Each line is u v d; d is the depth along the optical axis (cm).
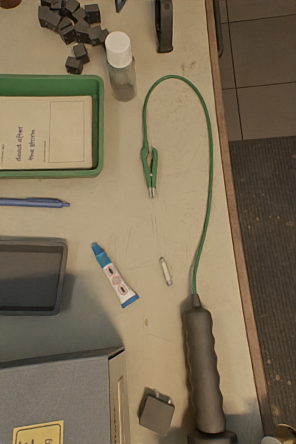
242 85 153.5
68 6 50.8
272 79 153.9
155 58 50.4
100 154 42.6
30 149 45.1
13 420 23.2
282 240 131.5
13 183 44.9
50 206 43.1
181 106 48.0
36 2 53.6
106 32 48.9
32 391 23.7
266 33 161.1
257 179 139.3
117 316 39.5
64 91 47.8
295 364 118.8
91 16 50.5
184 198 43.8
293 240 131.4
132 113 47.8
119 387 28.5
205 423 33.3
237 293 40.1
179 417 36.5
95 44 50.3
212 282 40.5
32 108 46.9
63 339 38.9
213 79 49.2
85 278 40.9
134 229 42.7
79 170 42.0
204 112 47.6
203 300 39.9
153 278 40.7
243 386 37.2
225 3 166.6
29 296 40.3
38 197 44.2
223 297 39.9
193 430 36.1
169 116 47.5
